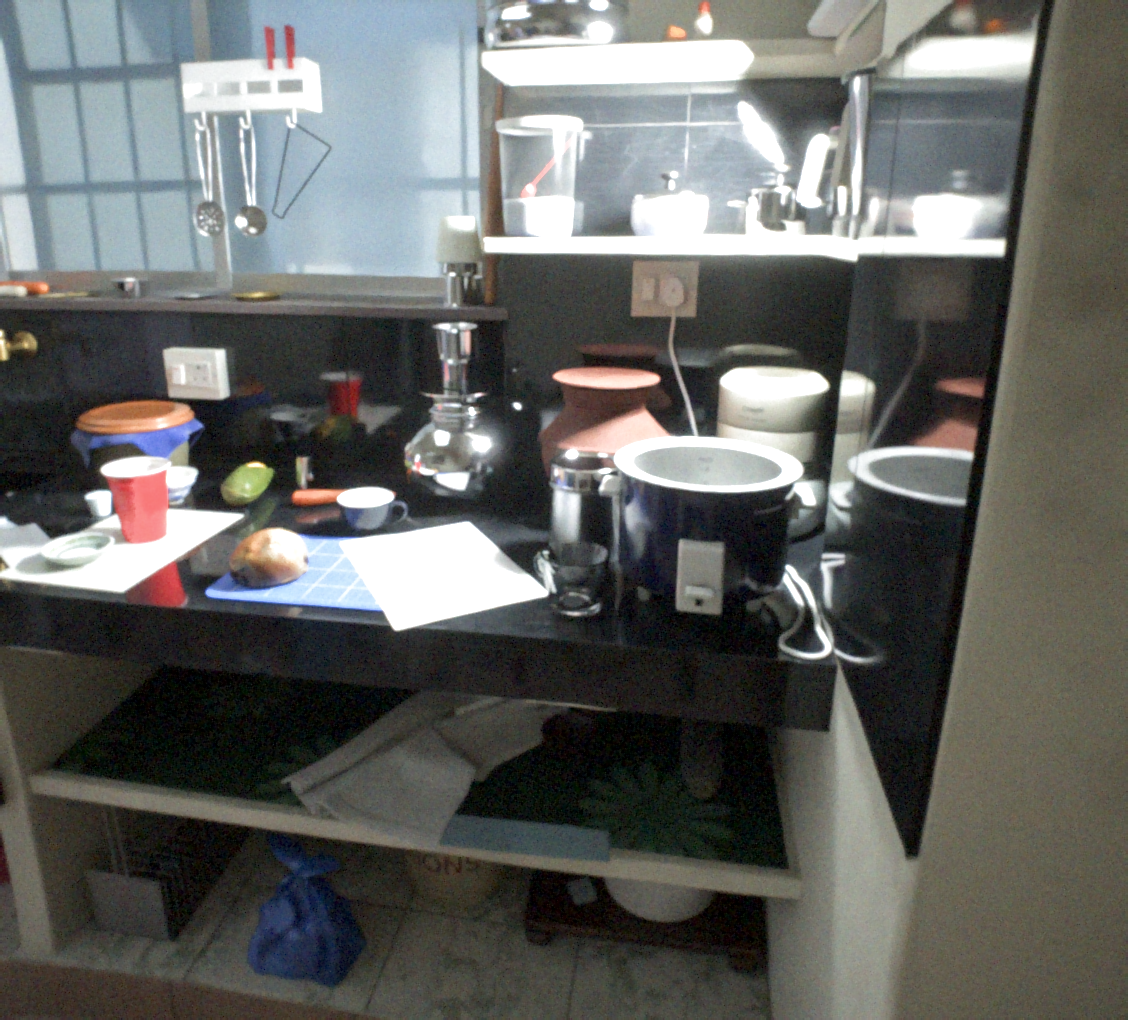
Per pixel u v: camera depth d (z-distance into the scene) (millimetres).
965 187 556
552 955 1297
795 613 1016
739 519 935
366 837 1132
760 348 1395
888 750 674
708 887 1057
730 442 1121
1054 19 446
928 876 608
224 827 1565
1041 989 617
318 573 1119
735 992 1230
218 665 1045
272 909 1266
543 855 1072
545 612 1012
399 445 1562
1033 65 455
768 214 1191
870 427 792
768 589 982
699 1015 1193
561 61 1173
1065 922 598
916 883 614
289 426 1591
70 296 1628
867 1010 697
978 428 515
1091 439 502
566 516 1132
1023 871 593
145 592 1069
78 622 1066
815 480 1270
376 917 1368
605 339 1436
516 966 1276
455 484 1311
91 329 1606
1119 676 540
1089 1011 615
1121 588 524
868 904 714
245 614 1014
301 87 1495
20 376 1665
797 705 921
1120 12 439
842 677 873
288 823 1149
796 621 985
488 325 1465
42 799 1246
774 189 1176
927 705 583
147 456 1438
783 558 995
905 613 648
